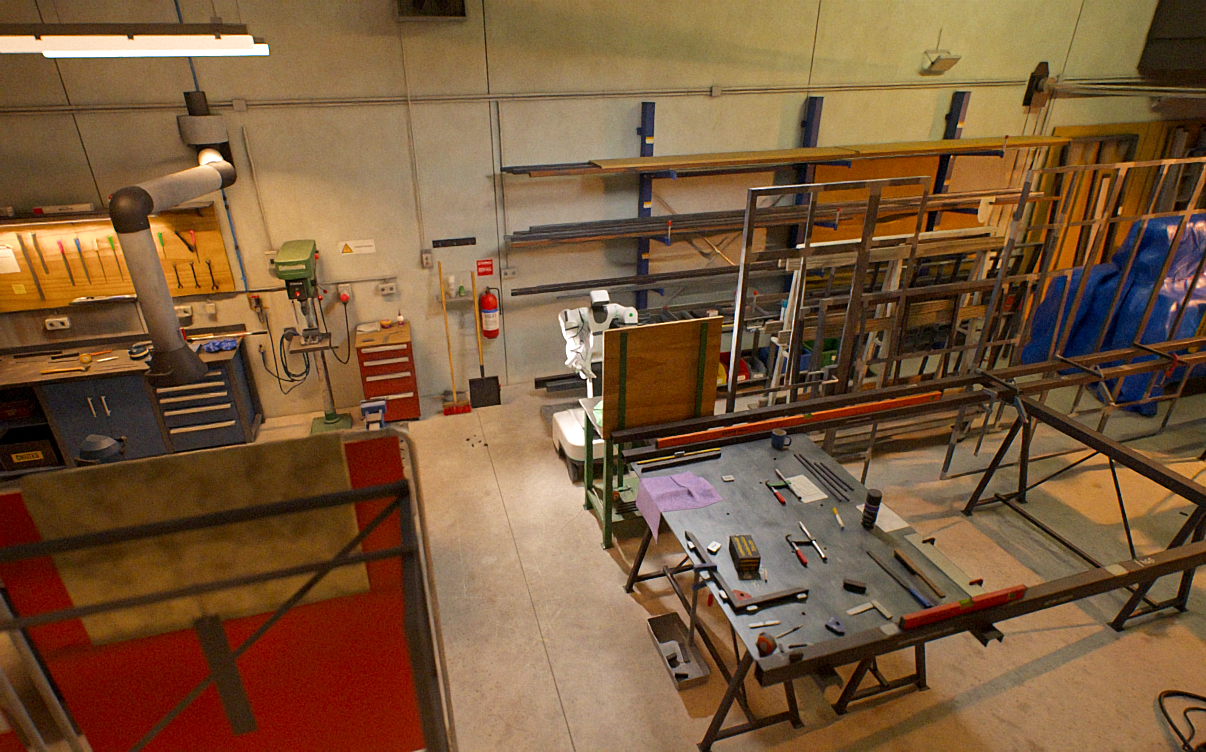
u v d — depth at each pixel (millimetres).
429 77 5132
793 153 5735
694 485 3402
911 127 6494
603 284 5898
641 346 3704
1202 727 3090
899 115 6402
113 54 3752
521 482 4985
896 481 4921
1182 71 7124
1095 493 4746
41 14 4345
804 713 3191
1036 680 3338
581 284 5975
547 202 5807
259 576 1487
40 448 5015
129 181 4877
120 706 2245
